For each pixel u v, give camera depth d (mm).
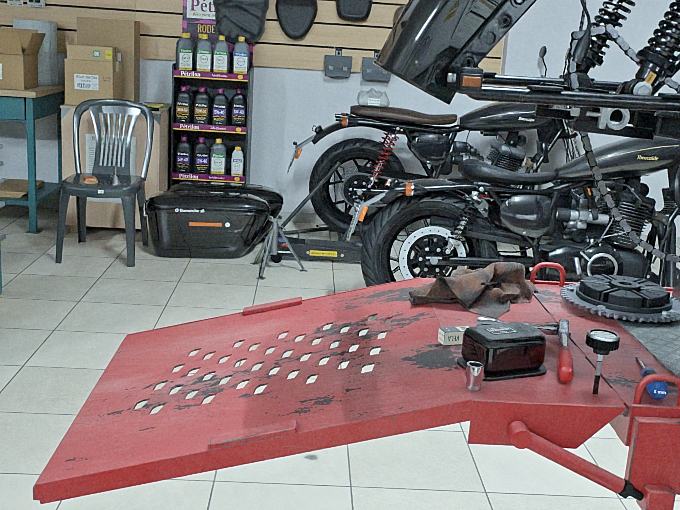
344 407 1432
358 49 5853
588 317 1825
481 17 1449
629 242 3975
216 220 4959
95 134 5052
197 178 5648
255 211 4989
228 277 4687
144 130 5291
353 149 5386
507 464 2812
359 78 5906
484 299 1846
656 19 5756
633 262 3993
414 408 1378
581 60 1432
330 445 1377
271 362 1696
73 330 3752
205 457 1376
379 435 1376
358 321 1829
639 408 1372
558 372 1463
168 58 5810
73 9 5715
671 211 4025
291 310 1991
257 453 1377
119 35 5515
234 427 1441
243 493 2534
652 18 5754
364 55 5846
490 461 2825
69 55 5281
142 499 2469
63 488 1381
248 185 5362
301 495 2544
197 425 1478
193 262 4935
